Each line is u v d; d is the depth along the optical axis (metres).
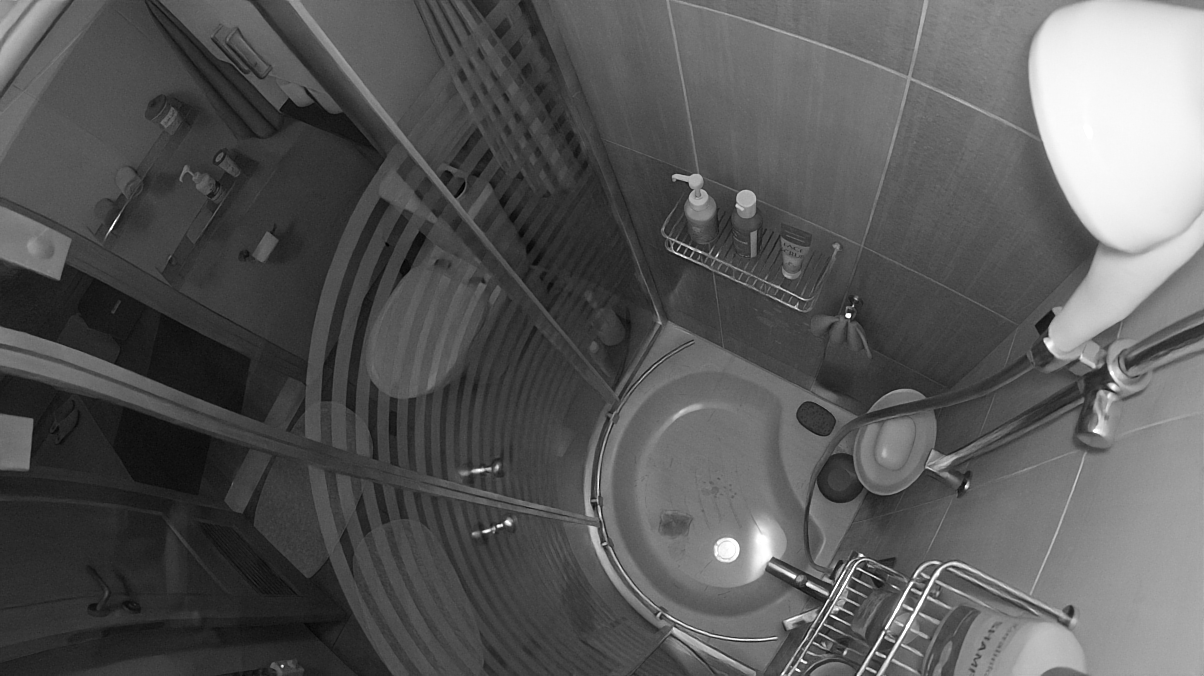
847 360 1.419
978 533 0.603
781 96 0.736
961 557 0.617
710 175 1.024
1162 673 0.238
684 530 1.904
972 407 0.930
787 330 1.473
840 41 0.590
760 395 1.908
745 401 1.979
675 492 1.952
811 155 0.813
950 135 0.611
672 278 1.604
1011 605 0.419
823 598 0.934
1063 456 0.469
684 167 1.048
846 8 0.542
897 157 0.706
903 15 0.505
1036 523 0.457
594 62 0.894
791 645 1.433
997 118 0.542
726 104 0.818
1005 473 0.613
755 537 1.852
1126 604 0.278
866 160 0.750
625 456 1.943
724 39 0.696
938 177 0.688
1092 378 0.335
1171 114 0.155
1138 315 0.418
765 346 1.676
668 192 1.170
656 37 0.762
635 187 1.230
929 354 1.131
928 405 0.575
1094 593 0.311
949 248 0.800
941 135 0.621
